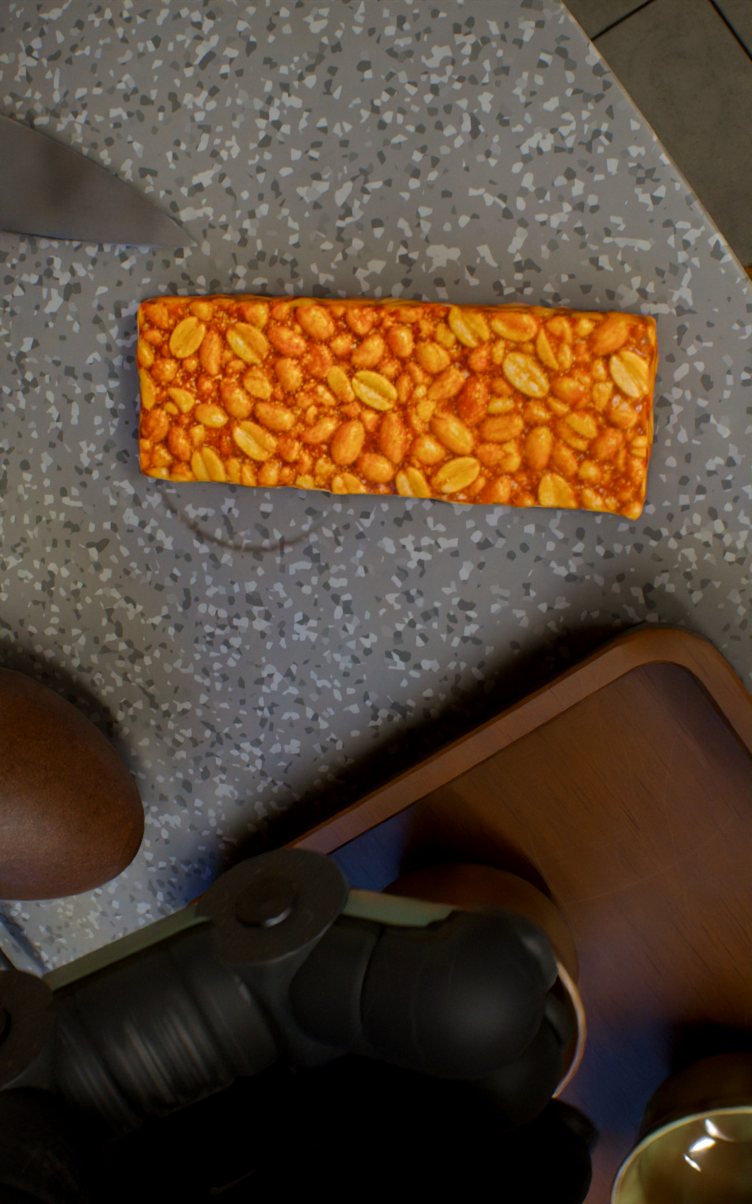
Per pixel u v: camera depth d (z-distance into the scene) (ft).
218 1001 0.322
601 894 1.004
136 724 1.091
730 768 0.940
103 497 1.028
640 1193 0.960
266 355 0.902
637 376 0.839
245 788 1.083
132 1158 0.358
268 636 1.029
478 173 0.867
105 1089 0.315
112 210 0.937
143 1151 0.358
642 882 0.991
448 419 0.882
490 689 0.993
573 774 0.976
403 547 0.974
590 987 1.035
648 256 0.855
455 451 0.888
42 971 1.222
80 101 0.923
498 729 0.922
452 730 1.013
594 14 3.405
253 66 0.881
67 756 0.974
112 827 0.984
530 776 0.986
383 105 0.868
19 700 0.983
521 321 0.849
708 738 0.937
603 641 0.955
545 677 0.977
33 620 1.086
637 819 0.974
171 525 1.020
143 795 1.114
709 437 0.884
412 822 1.027
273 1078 0.364
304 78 0.875
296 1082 0.366
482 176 0.867
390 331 0.874
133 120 0.918
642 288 0.863
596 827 0.985
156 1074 0.318
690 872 0.977
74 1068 0.314
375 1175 0.379
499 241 0.879
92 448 1.017
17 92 0.933
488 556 0.958
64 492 1.037
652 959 1.011
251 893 0.343
